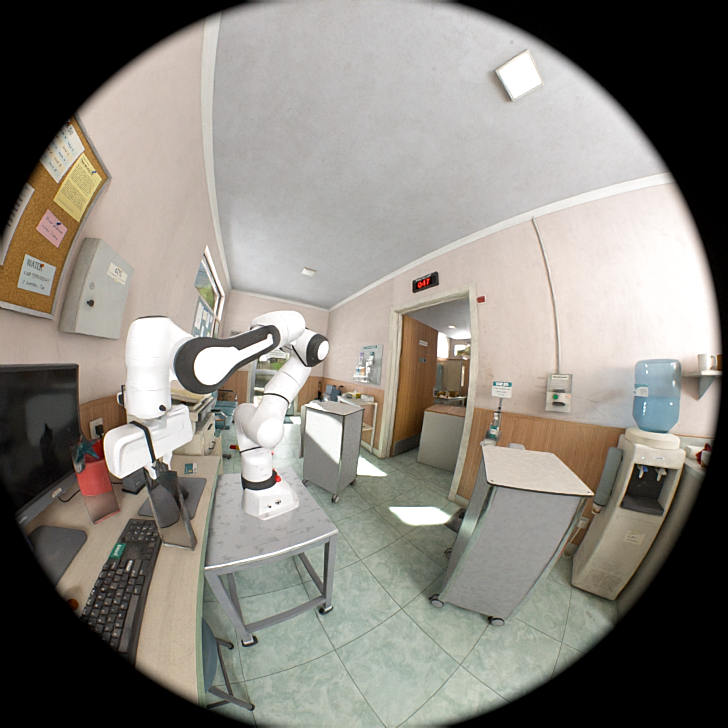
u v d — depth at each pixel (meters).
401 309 2.335
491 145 0.516
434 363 3.049
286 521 0.465
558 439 0.752
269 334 0.388
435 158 0.748
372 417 2.644
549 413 0.848
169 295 0.943
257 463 0.488
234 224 1.481
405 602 0.488
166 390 0.236
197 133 0.419
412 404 2.657
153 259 0.634
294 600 0.477
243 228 1.569
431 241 1.662
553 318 0.860
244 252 2.042
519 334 1.098
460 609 0.381
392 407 2.429
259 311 3.664
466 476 1.318
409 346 2.569
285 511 0.510
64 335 0.184
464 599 0.374
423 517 1.192
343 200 1.268
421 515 1.219
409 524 1.123
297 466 1.946
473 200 1.001
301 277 2.844
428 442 2.216
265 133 0.607
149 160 0.267
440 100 0.362
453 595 0.410
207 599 0.330
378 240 1.800
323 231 1.709
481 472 0.716
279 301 3.894
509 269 1.142
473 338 1.451
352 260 2.270
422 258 1.993
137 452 0.174
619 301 0.427
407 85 0.322
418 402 2.760
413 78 0.277
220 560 0.254
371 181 1.045
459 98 0.317
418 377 2.733
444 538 0.928
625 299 0.388
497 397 1.225
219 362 0.257
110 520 0.152
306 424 1.614
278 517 0.476
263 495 0.480
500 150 0.521
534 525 0.332
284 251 2.089
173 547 0.204
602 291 0.524
